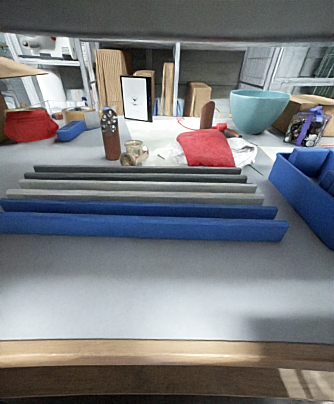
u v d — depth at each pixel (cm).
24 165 43.6
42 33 7.3
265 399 74.2
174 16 6.5
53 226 25.2
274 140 61.5
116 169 36.2
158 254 24.5
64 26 6.7
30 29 6.8
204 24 6.6
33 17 6.6
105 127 42.9
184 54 226.0
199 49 213.9
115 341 16.8
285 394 63.4
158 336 17.2
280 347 16.8
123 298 19.8
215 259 24.1
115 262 23.4
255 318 18.6
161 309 19.1
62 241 25.8
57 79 216.4
